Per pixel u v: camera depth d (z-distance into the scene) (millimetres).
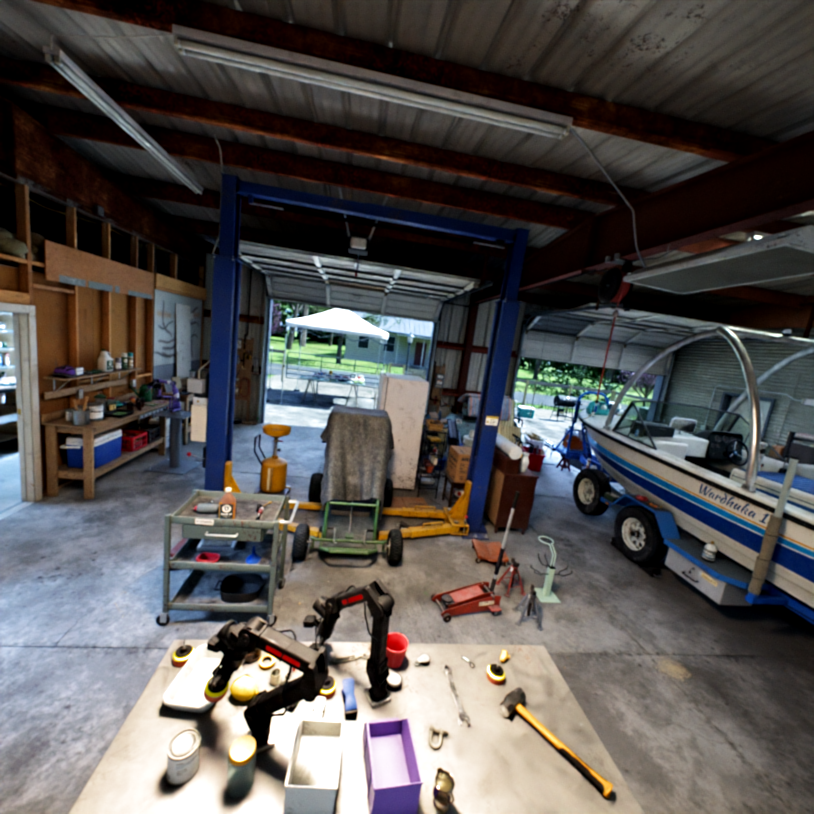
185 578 3178
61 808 1643
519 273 4140
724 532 3540
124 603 2824
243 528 2605
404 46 2280
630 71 2221
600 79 2331
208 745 1214
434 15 2011
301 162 4180
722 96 2317
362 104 3012
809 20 1729
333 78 2227
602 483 5117
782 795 2084
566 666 2779
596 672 2761
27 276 3688
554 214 4621
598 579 3985
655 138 2534
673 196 3249
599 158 3339
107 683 2211
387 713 1395
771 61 2002
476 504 4564
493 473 4929
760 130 2611
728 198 2744
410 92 2290
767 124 2526
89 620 2633
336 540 3688
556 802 1183
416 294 7728
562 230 5221
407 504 5203
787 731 2484
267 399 11082
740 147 2670
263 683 1448
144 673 2302
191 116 3238
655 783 2060
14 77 3094
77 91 3103
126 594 2915
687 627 3399
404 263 7122
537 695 1552
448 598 3184
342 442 4047
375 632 1402
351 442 4096
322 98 3017
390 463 5575
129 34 2547
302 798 1043
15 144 3502
